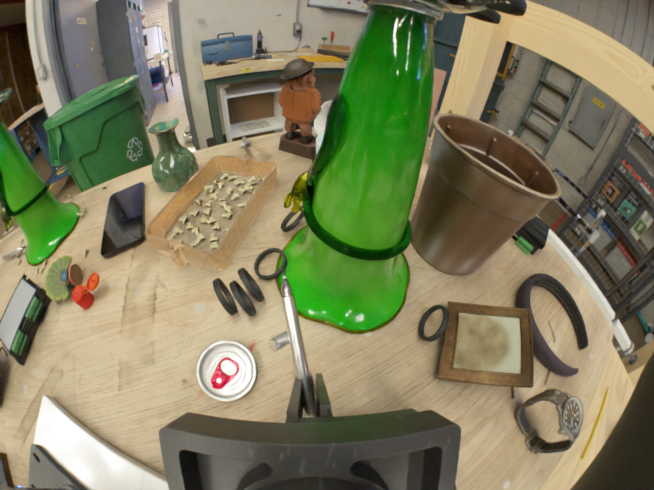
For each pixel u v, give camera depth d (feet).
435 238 0.880
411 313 0.834
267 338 0.738
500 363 0.599
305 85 1.107
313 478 0.169
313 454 0.182
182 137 7.001
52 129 2.161
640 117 0.512
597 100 3.652
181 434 0.175
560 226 5.836
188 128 7.151
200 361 0.640
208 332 0.724
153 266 0.857
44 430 0.289
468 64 1.490
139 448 0.433
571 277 1.004
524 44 1.118
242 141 1.545
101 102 2.481
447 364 0.663
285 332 0.508
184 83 4.738
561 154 6.015
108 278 0.787
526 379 0.522
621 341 0.859
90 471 0.288
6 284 0.599
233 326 0.750
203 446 0.174
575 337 0.754
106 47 4.534
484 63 1.376
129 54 5.322
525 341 0.607
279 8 4.300
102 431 0.423
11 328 0.413
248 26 4.389
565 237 5.018
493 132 0.838
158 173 1.053
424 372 0.695
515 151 0.806
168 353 0.655
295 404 0.294
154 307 0.748
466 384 0.663
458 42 5.368
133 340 0.655
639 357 0.670
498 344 0.645
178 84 12.597
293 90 1.149
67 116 2.127
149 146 4.244
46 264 0.753
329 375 0.679
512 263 1.032
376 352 0.736
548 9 0.729
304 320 0.790
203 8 3.517
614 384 0.634
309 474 0.174
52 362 0.495
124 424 0.467
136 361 0.612
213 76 3.370
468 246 0.794
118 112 2.930
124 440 0.433
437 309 0.771
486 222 0.683
